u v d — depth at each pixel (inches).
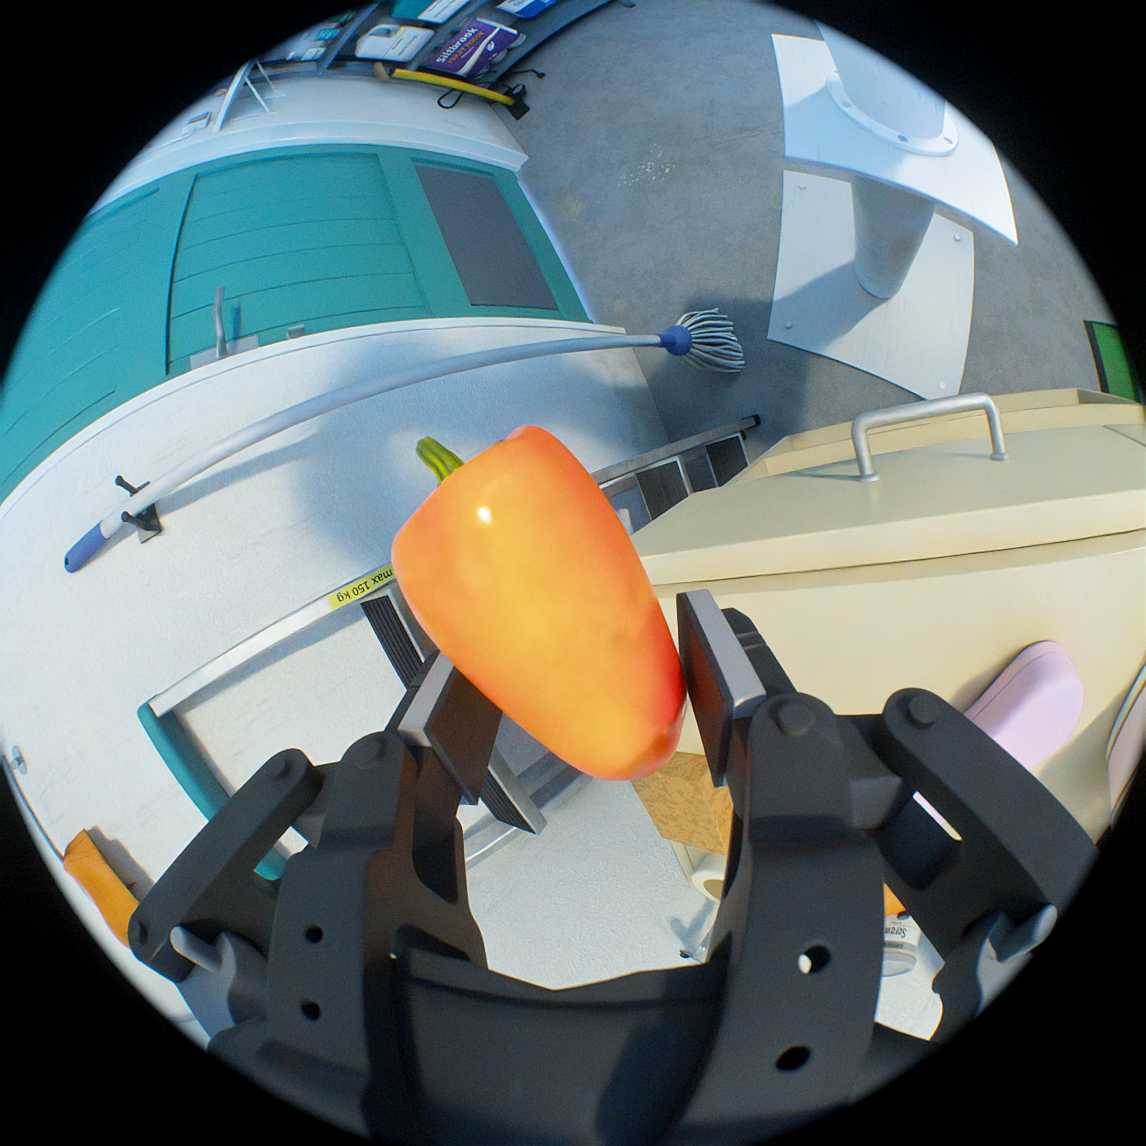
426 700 2.34
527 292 32.80
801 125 3.73
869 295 19.31
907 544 4.28
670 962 9.83
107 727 6.29
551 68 16.77
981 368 14.59
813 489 7.75
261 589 14.19
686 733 8.78
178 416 10.47
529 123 25.81
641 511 35.78
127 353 7.79
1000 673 3.02
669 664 2.62
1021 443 3.85
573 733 2.32
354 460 18.04
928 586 3.83
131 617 8.67
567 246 35.86
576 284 38.22
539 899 15.57
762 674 2.17
